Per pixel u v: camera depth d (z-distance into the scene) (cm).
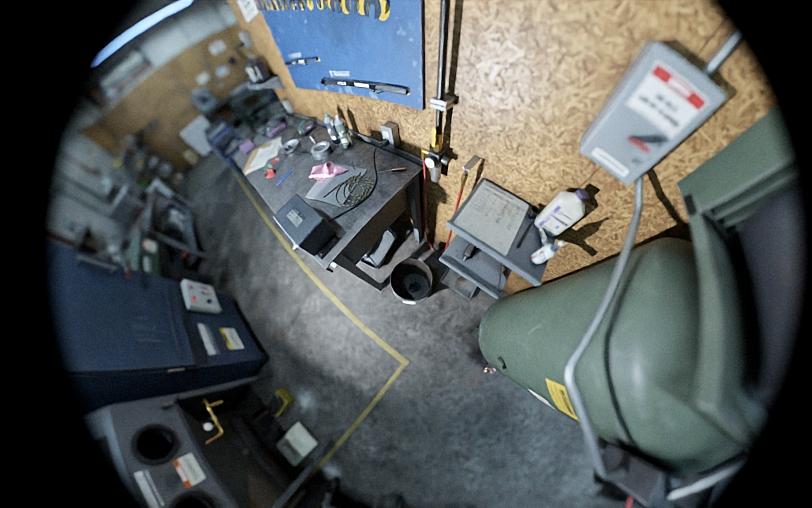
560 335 39.7
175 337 52.3
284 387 111.8
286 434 90.8
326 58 52.7
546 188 53.3
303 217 58.9
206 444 35.2
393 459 93.6
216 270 153.8
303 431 95.3
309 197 77.8
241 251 164.2
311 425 101.2
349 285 150.9
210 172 240.6
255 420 91.9
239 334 108.4
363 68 51.0
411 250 163.9
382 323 138.7
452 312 142.3
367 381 120.1
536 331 51.8
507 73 32.6
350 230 70.6
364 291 149.0
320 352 127.4
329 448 88.4
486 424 105.2
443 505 74.6
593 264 61.0
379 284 136.4
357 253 93.5
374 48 41.7
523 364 55.4
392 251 163.6
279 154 96.0
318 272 155.5
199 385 57.8
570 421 98.6
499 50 28.7
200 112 224.7
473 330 134.2
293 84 82.5
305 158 91.4
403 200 103.9
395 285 130.0
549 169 47.3
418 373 123.4
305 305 142.8
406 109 61.7
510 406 110.1
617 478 10.4
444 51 31.9
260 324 133.2
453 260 94.8
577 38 17.6
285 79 81.3
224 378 77.3
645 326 18.2
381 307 143.9
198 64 153.0
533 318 57.1
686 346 11.7
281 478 70.4
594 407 23.4
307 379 117.4
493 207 62.2
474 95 43.0
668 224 28.4
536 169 50.5
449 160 67.1
